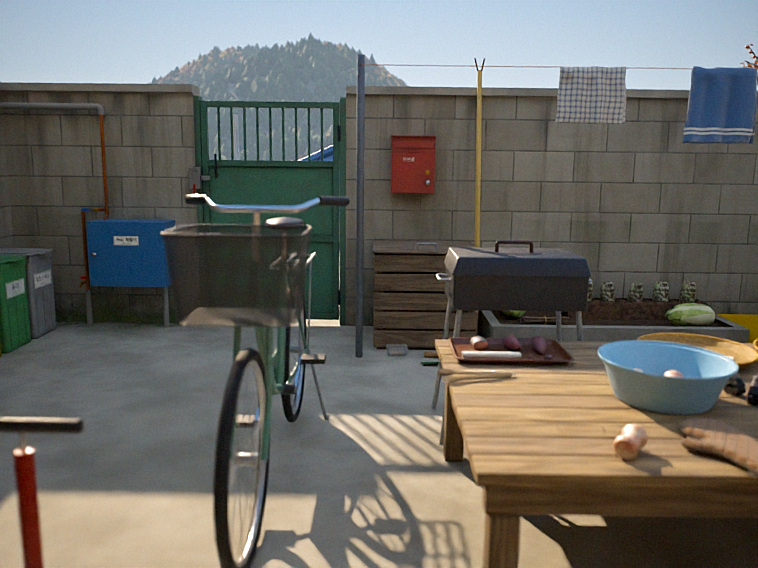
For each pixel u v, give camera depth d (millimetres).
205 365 3608
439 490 2251
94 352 3828
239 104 4283
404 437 2686
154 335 4220
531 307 2525
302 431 2734
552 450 1524
